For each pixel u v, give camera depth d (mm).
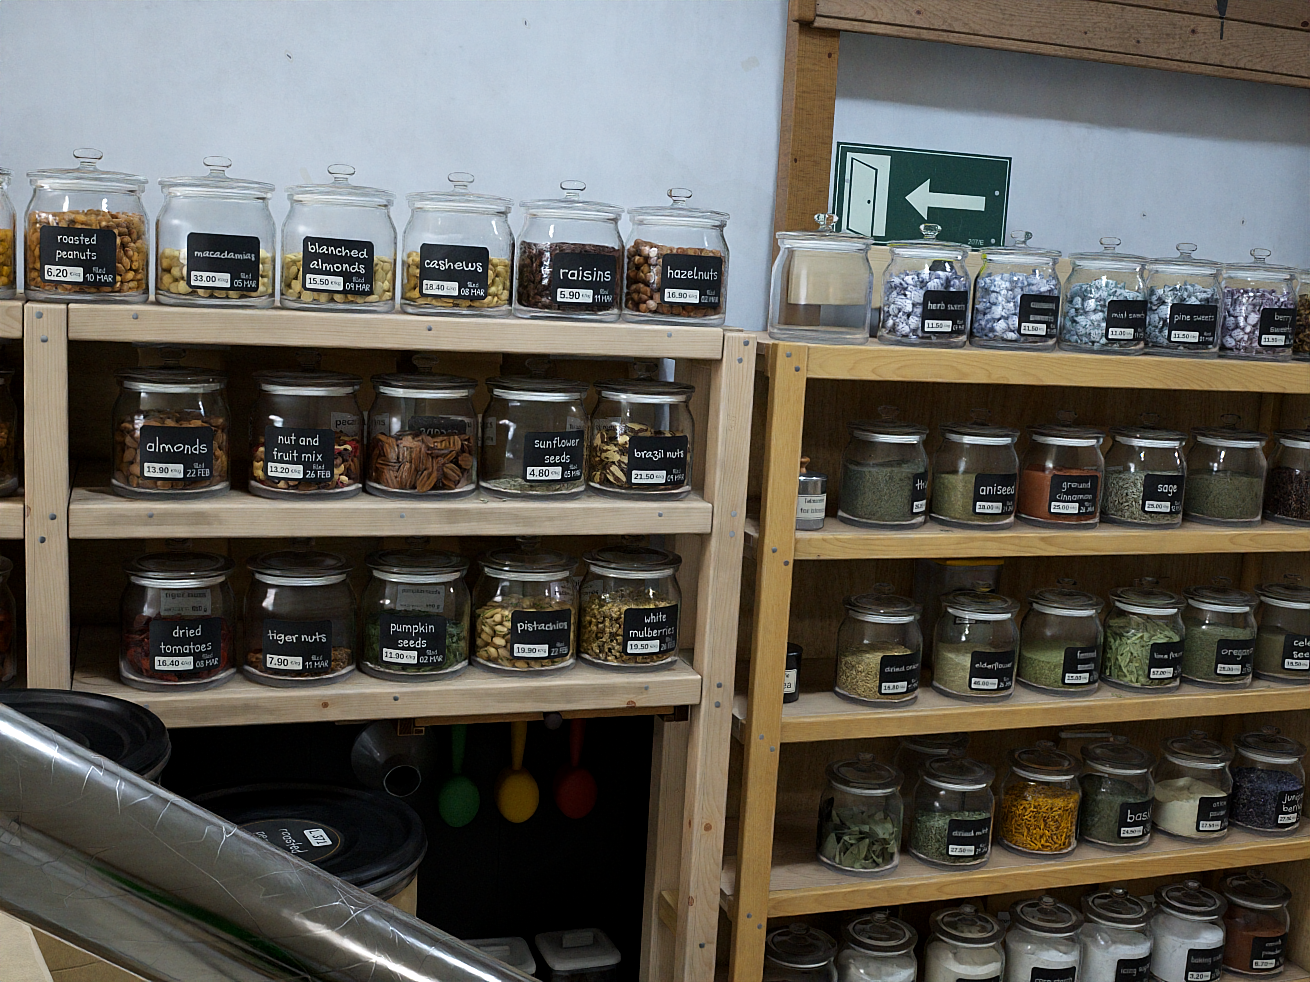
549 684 1891
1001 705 2184
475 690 1859
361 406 1985
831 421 2338
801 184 2175
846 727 2091
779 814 2415
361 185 2077
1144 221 2501
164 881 404
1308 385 2258
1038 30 2245
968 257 2260
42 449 1647
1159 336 2234
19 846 388
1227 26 2353
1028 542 2139
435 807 2219
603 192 2191
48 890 392
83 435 2003
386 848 1746
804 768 2425
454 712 1855
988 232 2288
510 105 2126
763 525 1979
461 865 2283
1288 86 2553
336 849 1743
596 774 2331
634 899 2319
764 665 2005
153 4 1951
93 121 1951
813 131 2168
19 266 1951
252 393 2067
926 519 2214
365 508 1778
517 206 2153
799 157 2167
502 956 2228
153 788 420
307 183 2053
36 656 1681
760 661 2002
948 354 2046
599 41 2152
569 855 2339
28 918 399
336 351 1996
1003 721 2175
